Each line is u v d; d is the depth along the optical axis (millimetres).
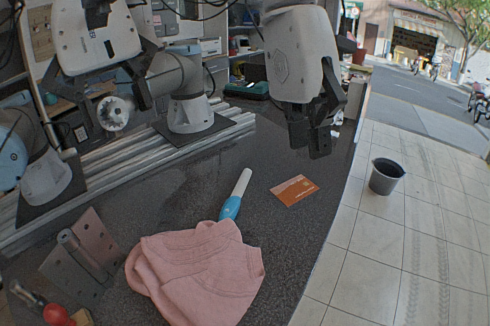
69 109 1170
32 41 844
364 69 1464
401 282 1026
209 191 406
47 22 881
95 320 190
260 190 411
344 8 225
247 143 552
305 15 176
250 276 266
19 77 705
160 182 423
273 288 254
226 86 845
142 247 255
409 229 1353
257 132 601
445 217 1404
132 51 211
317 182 430
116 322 196
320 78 196
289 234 327
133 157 475
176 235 304
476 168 1981
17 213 267
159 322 207
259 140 565
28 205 289
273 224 344
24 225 265
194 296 215
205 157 499
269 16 198
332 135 597
